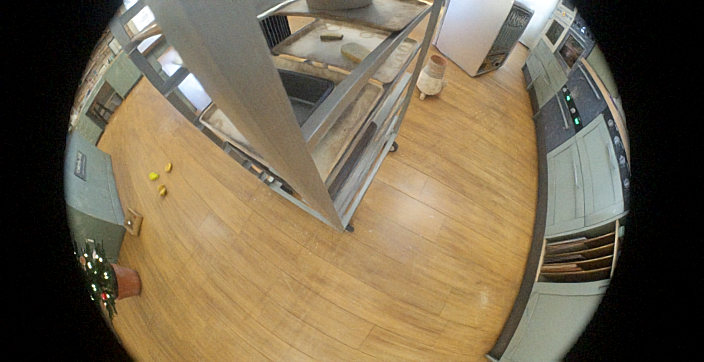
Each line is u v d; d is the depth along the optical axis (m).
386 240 0.901
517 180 1.000
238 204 0.985
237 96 0.051
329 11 0.331
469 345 0.627
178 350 0.554
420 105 1.244
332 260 0.868
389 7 0.345
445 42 1.416
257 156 0.316
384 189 1.006
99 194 0.702
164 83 0.242
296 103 0.381
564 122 0.738
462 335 0.662
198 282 0.792
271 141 0.081
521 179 1.002
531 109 1.290
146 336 0.516
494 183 0.999
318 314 0.759
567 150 0.684
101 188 0.773
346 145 0.320
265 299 0.783
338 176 0.460
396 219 0.941
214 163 1.098
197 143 1.175
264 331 0.709
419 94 1.290
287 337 0.703
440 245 0.876
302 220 0.949
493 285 0.758
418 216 0.943
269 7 0.058
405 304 0.768
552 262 0.581
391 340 0.693
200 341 0.629
